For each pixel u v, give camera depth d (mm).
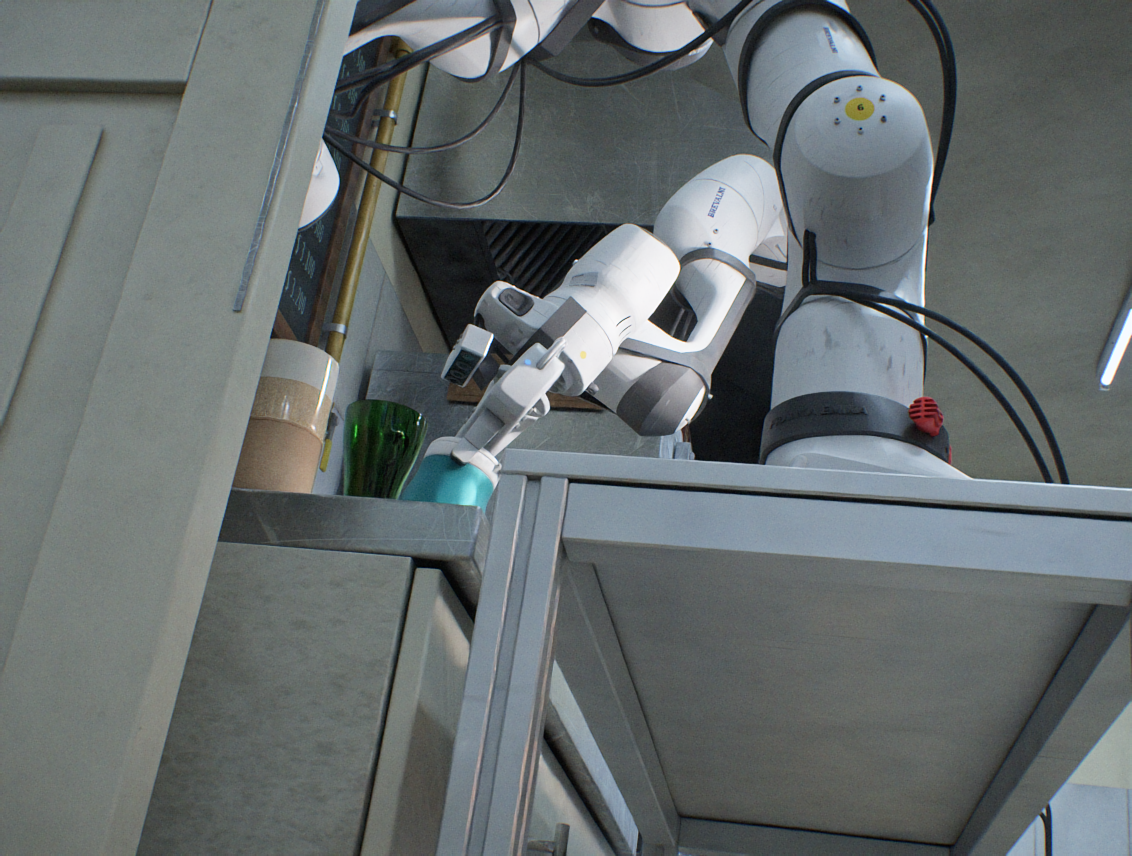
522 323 1308
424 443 2396
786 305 1122
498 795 734
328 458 2186
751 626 1007
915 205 1058
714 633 1033
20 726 737
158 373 823
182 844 850
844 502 781
